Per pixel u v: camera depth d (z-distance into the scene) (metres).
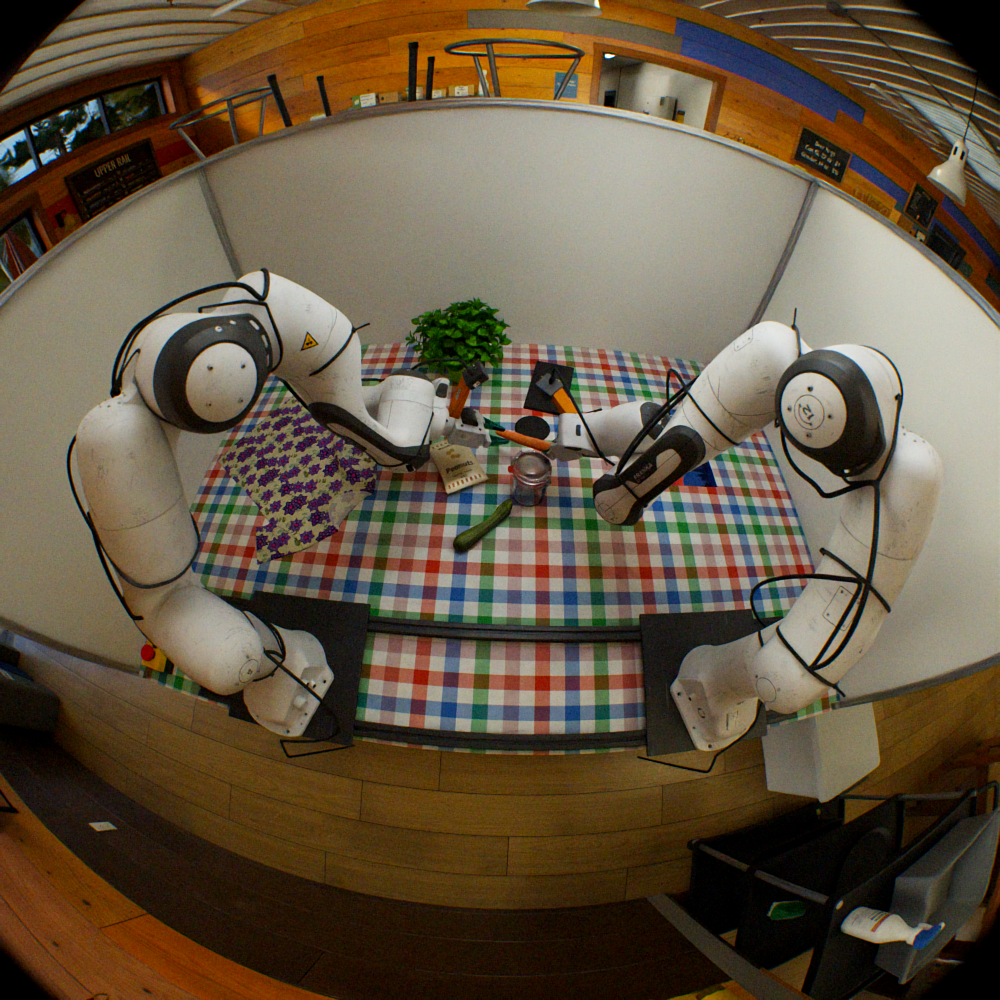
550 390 0.690
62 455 0.459
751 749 1.214
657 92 2.770
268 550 0.839
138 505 0.251
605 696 0.680
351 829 1.102
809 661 0.307
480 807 1.174
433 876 1.014
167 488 0.281
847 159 1.730
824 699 0.622
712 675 0.560
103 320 0.501
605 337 1.190
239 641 0.356
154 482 0.263
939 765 0.861
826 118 1.448
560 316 1.135
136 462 0.240
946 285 0.286
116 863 0.471
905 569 0.225
